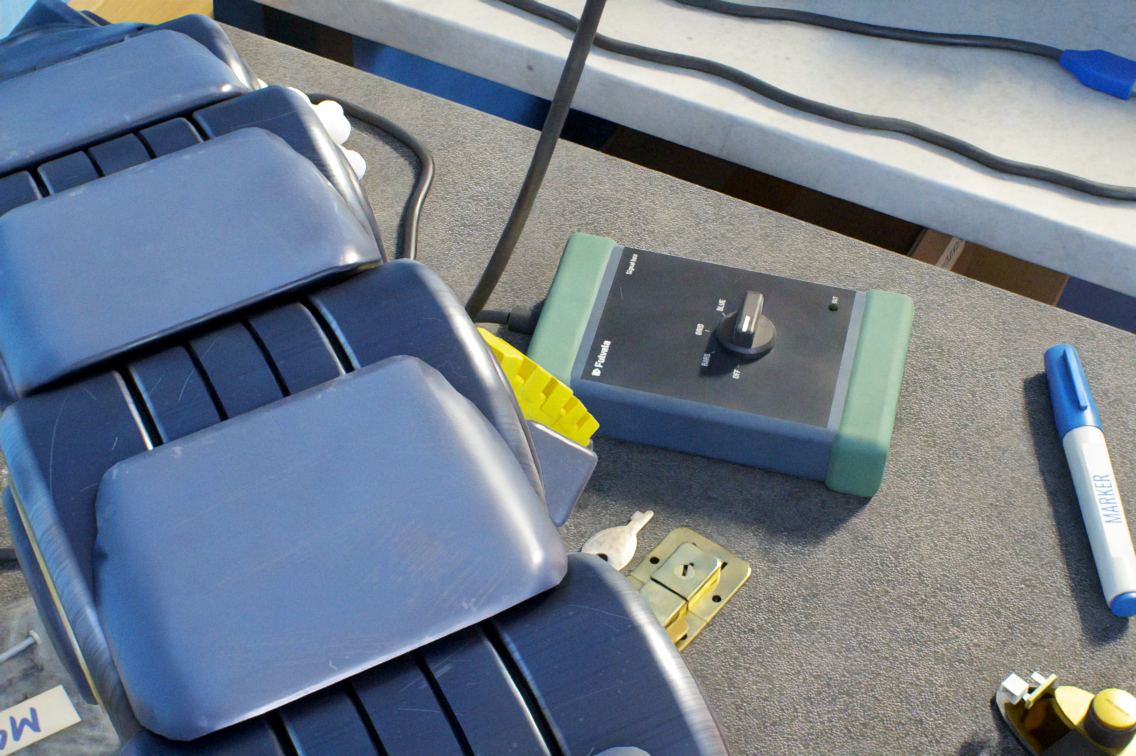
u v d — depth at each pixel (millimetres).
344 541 246
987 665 796
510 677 236
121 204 296
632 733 232
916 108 993
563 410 705
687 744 232
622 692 234
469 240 946
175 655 238
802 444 835
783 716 776
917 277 942
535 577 243
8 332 282
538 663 236
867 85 1004
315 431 256
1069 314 930
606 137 1839
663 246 949
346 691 238
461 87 1480
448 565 243
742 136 990
